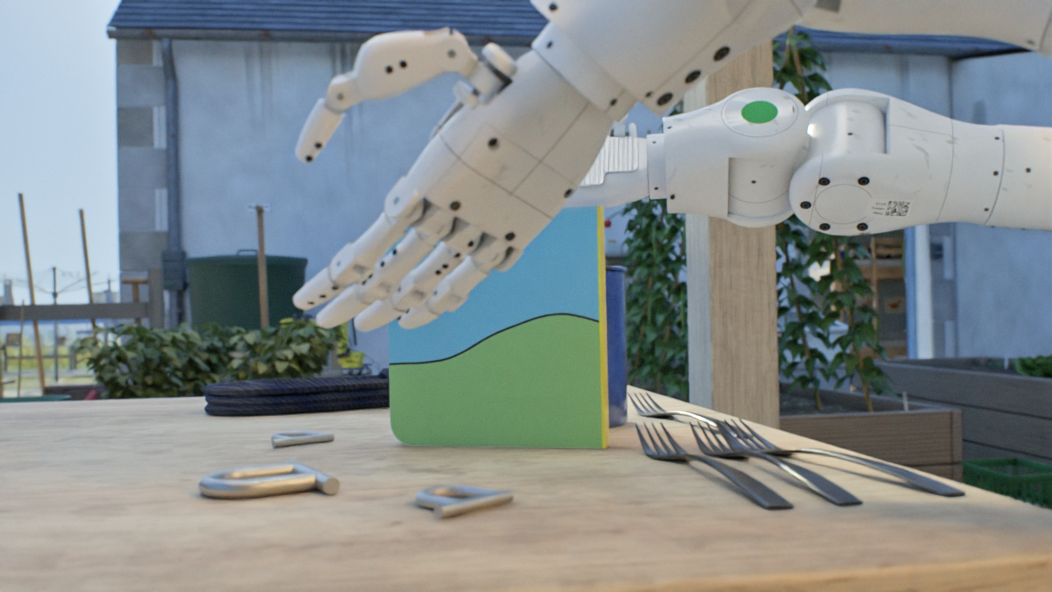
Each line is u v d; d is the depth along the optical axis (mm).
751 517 416
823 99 755
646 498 462
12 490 518
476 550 368
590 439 628
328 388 904
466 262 479
